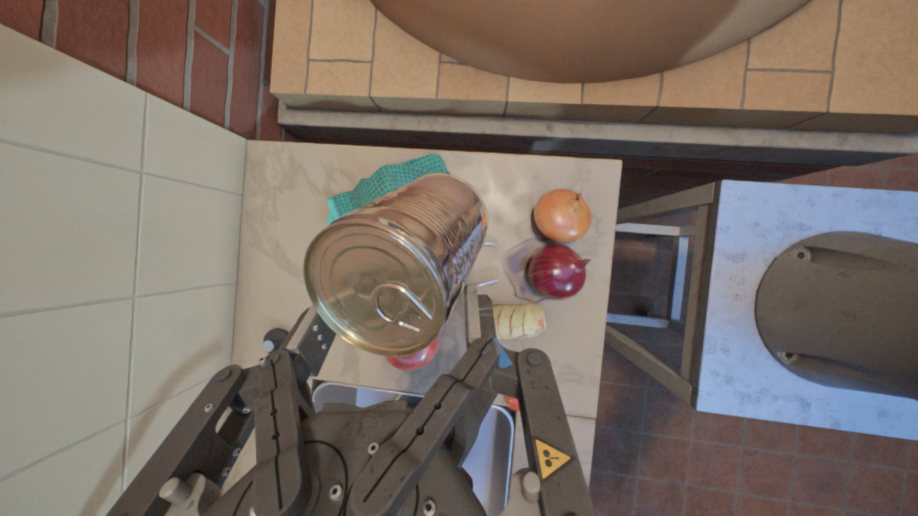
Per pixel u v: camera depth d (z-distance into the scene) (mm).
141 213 351
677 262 1053
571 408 446
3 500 264
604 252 437
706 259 480
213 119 446
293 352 133
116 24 323
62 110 278
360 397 678
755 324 461
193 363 434
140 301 358
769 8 365
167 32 373
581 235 393
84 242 302
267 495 77
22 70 253
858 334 356
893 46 411
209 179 433
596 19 347
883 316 337
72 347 300
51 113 272
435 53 479
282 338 480
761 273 459
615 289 1272
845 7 417
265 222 494
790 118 447
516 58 424
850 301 365
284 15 505
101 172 311
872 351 348
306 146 484
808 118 443
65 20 285
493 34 396
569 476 78
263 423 96
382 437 94
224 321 482
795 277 422
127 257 341
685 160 580
